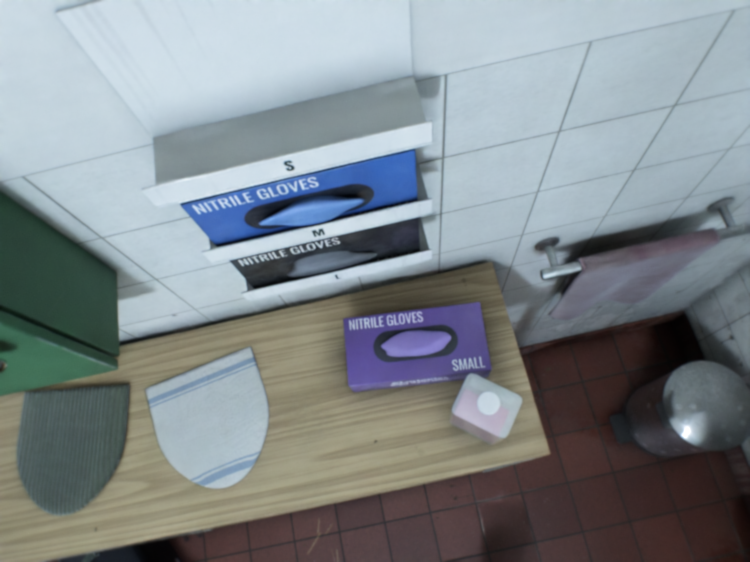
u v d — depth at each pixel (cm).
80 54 44.3
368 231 67.2
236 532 185.4
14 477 98.3
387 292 103.2
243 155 52.7
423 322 93.7
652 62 59.9
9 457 99.7
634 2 51.1
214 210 55.9
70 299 66.4
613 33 54.5
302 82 51.9
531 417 92.7
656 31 55.4
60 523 94.7
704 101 69.1
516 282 121.7
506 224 92.0
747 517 170.7
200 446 96.5
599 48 56.2
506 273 114.8
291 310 103.9
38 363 65.9
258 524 185.6
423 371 90.8
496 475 183.1
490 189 79.6
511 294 129.2
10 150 52.7
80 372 72.1
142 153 57.2
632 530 173.1
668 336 192.9
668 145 77.9
